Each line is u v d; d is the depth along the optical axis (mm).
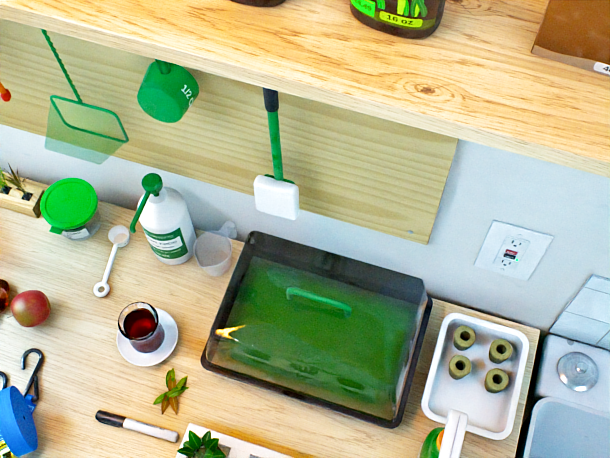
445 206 1105
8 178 1447
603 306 1204
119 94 1089
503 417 1234
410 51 626
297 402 1259
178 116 959
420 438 1232
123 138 1200
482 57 623
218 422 1245
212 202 1337
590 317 1250
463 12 644
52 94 1149
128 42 641
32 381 1270
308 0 651
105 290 1338
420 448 1194
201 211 1383
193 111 1066
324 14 644
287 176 1141
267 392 1266
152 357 1284
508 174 989
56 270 1364
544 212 1039
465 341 1258
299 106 975
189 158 1188
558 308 1272
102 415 1233
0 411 1150
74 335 1311
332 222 1260
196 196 1336
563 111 600
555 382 1311
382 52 626
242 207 1317
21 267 1367
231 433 1237
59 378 1278
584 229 1044
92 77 1072
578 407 1292
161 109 958
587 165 591
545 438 1453
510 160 962
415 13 602
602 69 608
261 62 622
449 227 1154
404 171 1029
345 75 616
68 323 1320
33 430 1224
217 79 981
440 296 1377
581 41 592
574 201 995
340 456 1220
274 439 1233
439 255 1242
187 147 1160
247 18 642
